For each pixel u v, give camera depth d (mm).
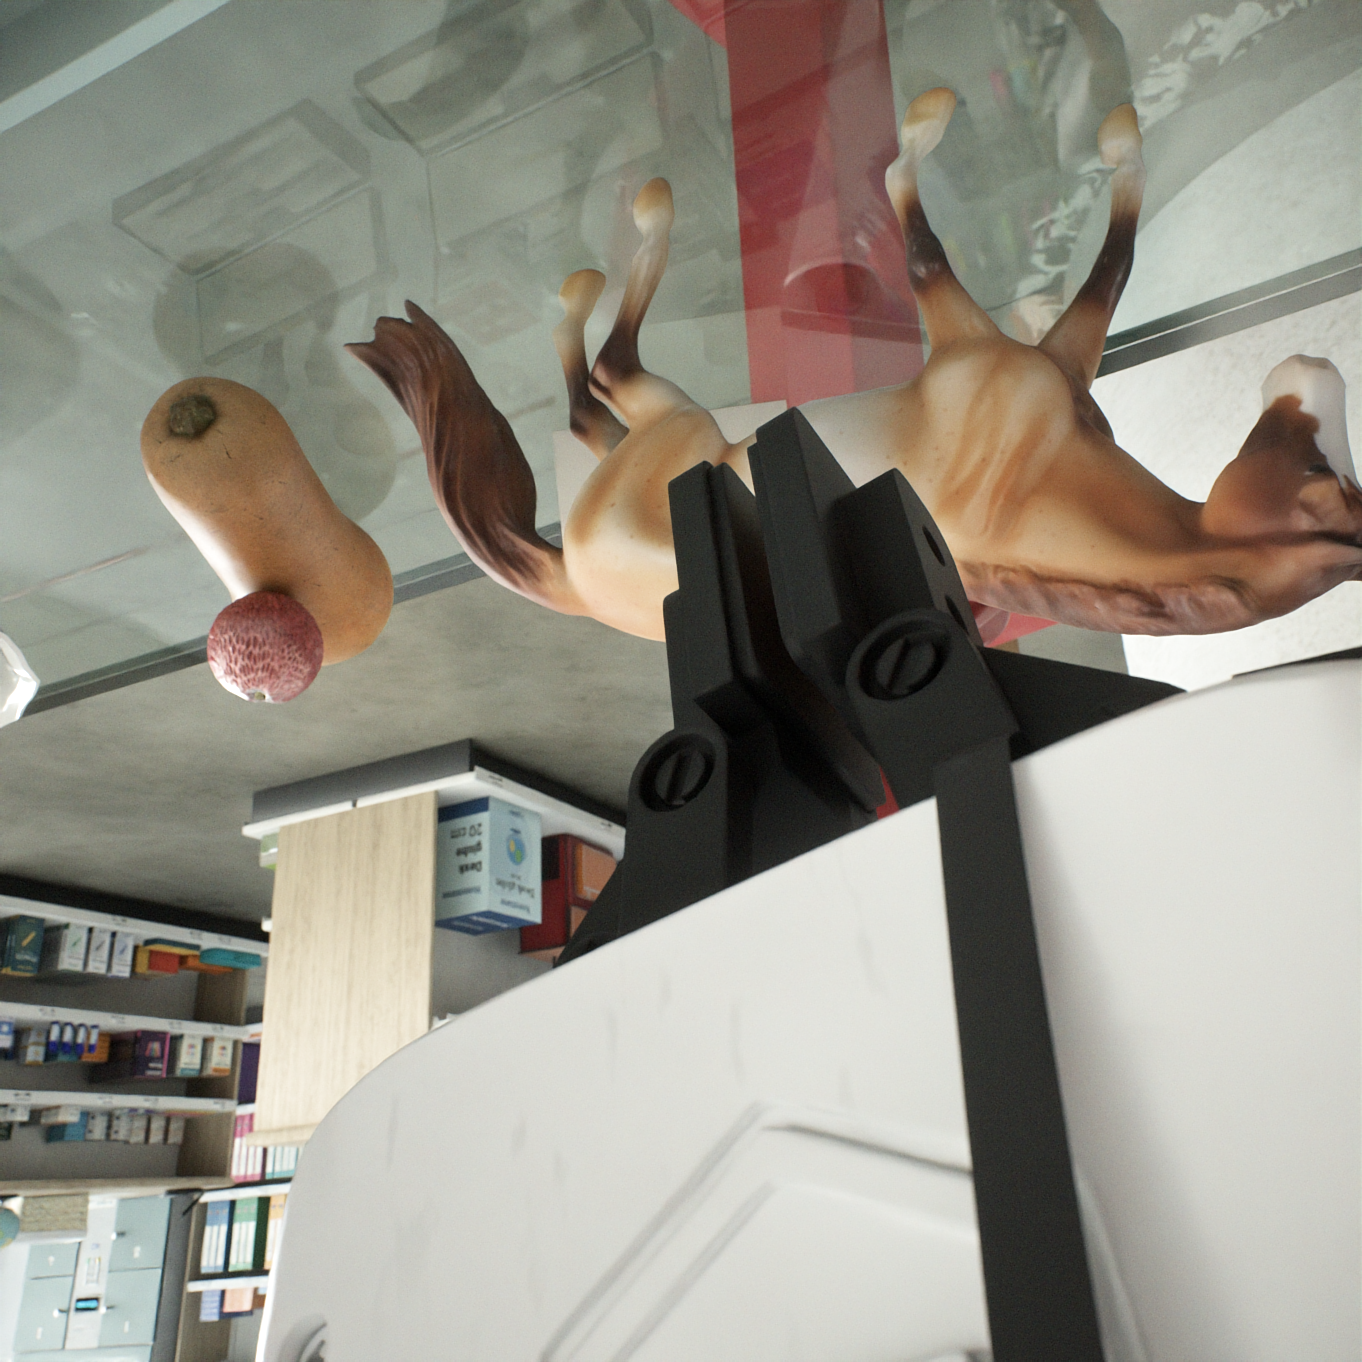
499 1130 101
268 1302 108
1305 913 76
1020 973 81
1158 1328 69
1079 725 116
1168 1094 75
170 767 3623
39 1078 4860
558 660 3058
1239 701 86
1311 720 83
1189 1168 72
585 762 3739
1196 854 82
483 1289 94
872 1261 79
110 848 4306
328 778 3721
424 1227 100
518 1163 98
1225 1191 71
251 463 414
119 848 4311
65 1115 4647
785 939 95
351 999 3436
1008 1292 69
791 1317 80
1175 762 86
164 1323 6746
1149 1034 77
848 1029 88
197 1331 6814
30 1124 4685
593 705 3332
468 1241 97
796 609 135
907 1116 82
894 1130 83
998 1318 69
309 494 445
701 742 138
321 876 3619
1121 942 81
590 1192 93
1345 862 77
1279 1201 69
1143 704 112
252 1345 6903
